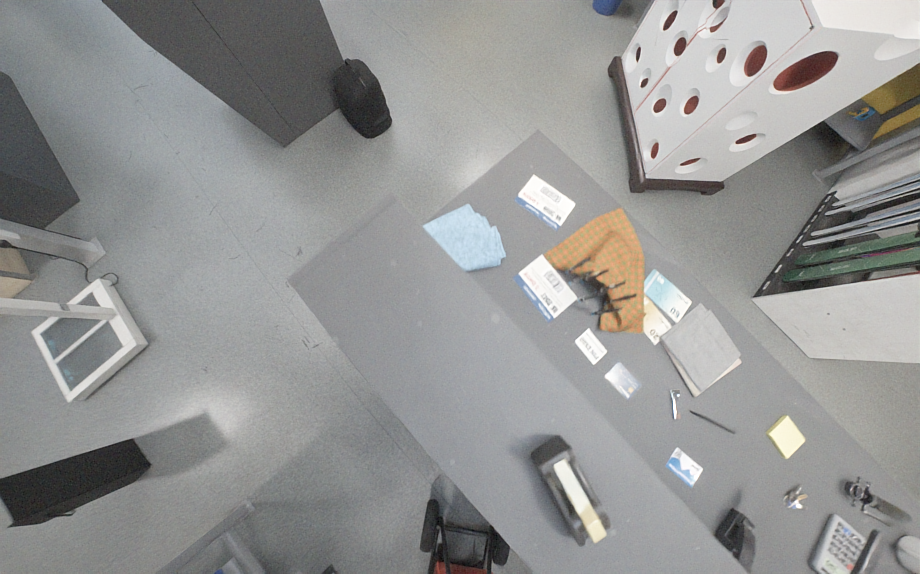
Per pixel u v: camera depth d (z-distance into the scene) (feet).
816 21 2.601
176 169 5.750
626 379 2.287
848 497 2.106
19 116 5.644
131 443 4.547
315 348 5.041
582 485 1.319
